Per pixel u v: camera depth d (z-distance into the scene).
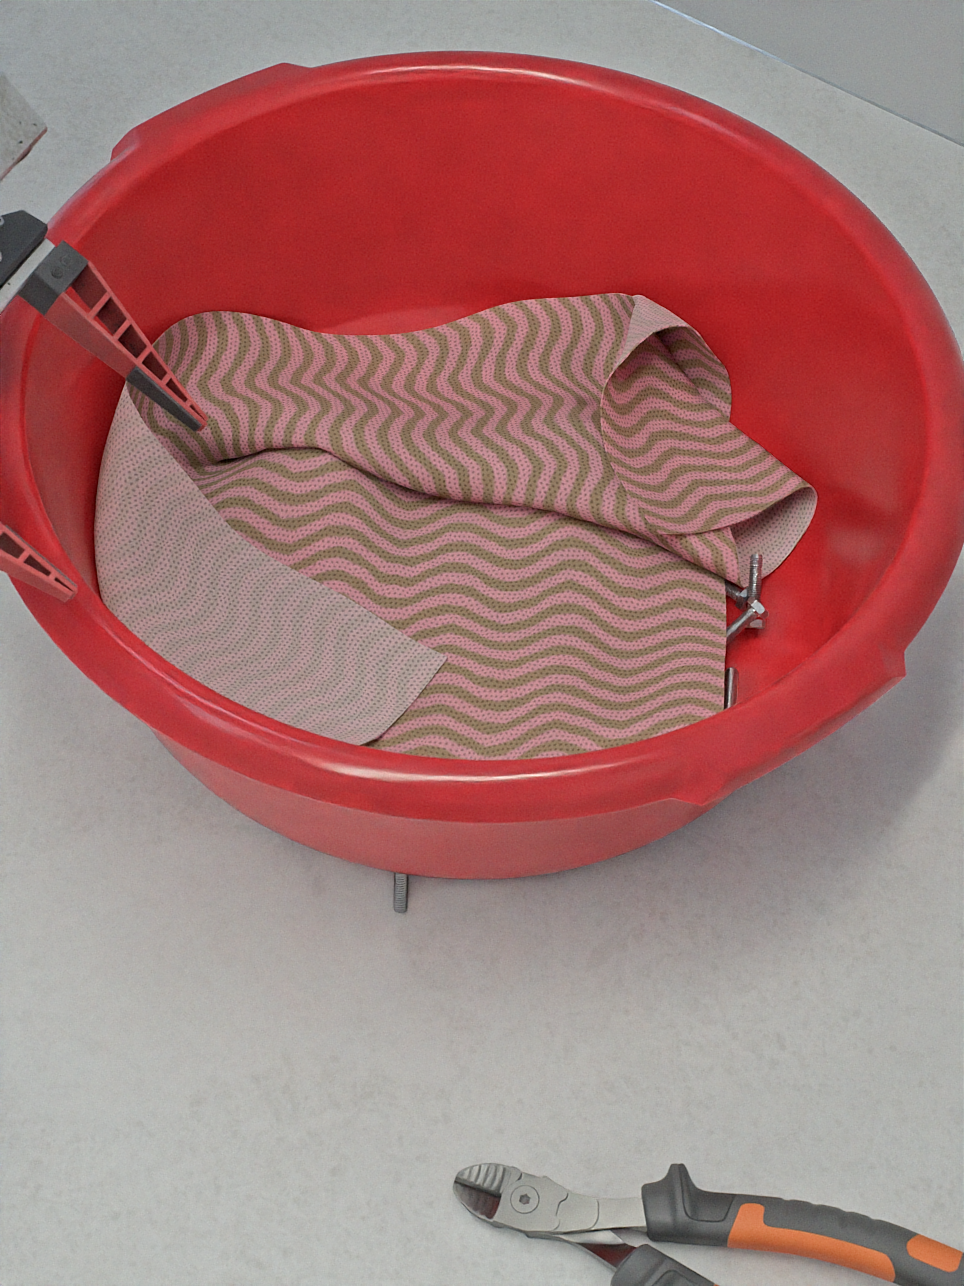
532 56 0.984
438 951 0.898
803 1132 0.863
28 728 0.947
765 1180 0.852
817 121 1.165
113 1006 0.880
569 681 0.946
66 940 0.895
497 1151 0.854
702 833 0.932
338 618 0.960
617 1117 0.863
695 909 0.913
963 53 1.117
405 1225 0.837
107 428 0.968
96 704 0.955
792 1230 0.816
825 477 0.988
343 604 0.964
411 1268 0.828
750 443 1.022
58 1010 0.878
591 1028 0.883
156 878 0.911
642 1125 0.862
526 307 1.054
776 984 0.896
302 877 0.914
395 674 0.949
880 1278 0.819
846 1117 0.867
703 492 0.996
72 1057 0.868
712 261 1.006
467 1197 0.837
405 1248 0.832
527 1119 0.861
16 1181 0.840
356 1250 0.831
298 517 0.976
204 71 1.167
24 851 0.915
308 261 1.029
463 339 1.052
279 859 0.918
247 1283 0.823
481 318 1.055
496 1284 0.826
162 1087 0.862
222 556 0.968
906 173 1.147
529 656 0.953
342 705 0.934
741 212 0.980
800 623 0.979
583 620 0.965
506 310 1.054
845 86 1.177
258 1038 0.875
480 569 0.979
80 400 0.937
